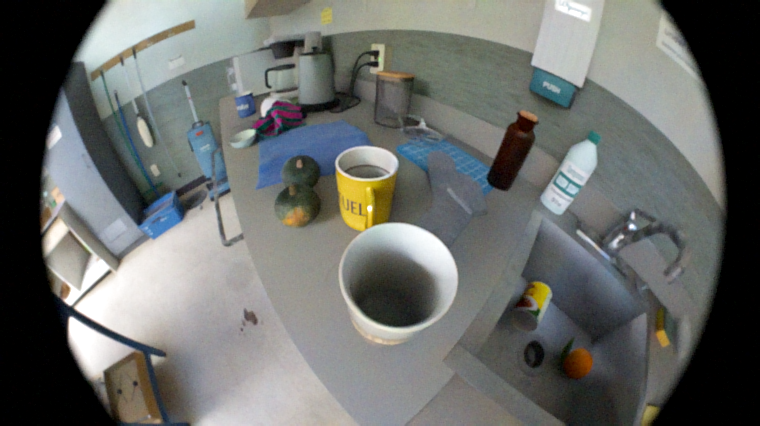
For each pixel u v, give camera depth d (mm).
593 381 163
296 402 595
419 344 179
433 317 88
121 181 725
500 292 221
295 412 554
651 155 149
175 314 713
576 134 298
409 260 150
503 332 335
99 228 493
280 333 846
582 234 293
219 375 573
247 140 426
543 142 376
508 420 103
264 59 769
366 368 157
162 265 912
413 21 451
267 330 841
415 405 130
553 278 358
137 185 978
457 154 476
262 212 293
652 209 172
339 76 826
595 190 291
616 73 153
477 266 253
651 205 173
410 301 189
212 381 531
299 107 616
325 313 196
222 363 629
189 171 1454
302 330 178
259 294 983
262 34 1234
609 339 207
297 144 456
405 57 553
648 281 179
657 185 150
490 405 121
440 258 121
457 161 449
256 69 775
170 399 312
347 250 111
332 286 221
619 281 208
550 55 213
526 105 367
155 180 1151
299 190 269
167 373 421
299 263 238
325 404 616
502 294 219
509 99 394
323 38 793
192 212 1347
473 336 181
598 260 252
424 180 386
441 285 116
